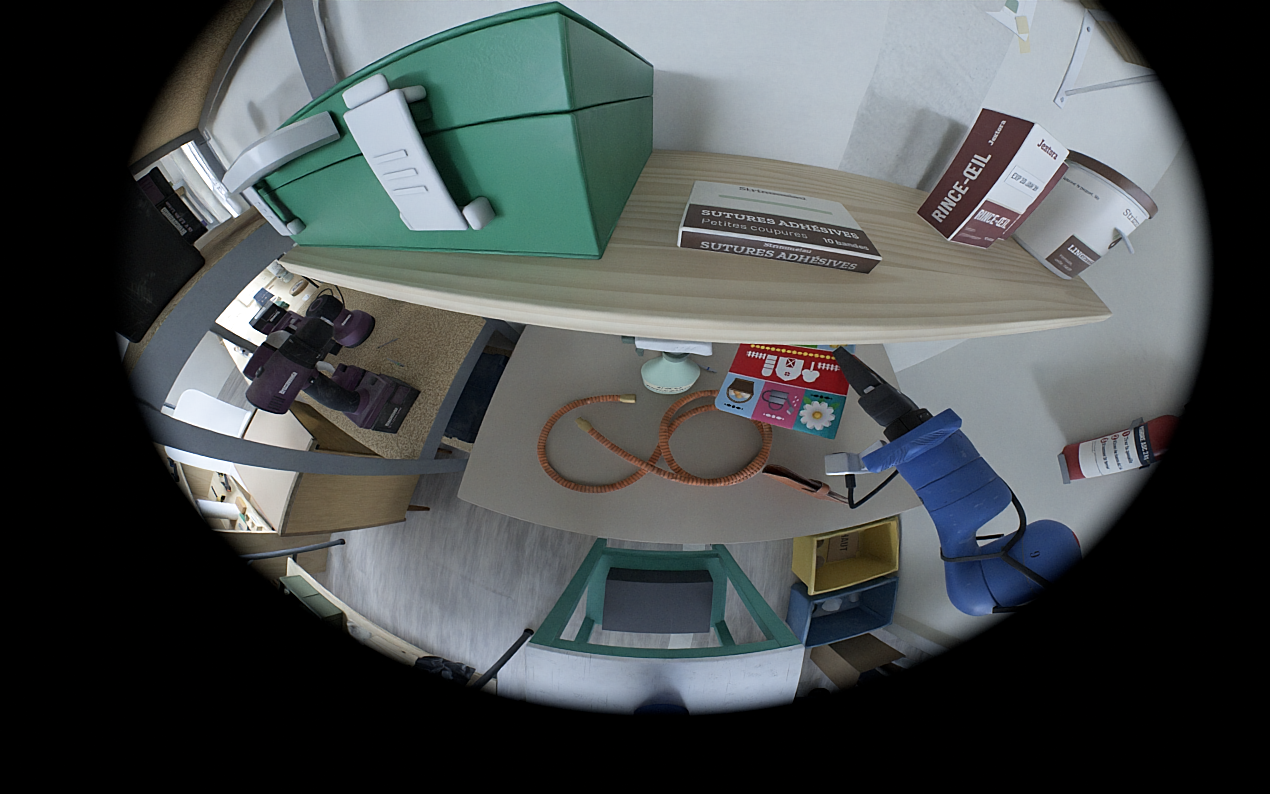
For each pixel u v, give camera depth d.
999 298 0.076
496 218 0.074
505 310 0.078
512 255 0.091
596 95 0.057
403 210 0.057
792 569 0.394
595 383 0.438
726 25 0.115
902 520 0.397
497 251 0.089
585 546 0.519
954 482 0.075
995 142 0.068
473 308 0.081
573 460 0.320
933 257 0.100
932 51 0.086
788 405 0.267
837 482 0.273
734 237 0.085
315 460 0.087
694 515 0.253
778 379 0.300
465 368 0.405
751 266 0.089
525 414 0.376
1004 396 0.337
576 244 0.082
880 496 0.233
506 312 0.079
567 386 0.429
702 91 0.164
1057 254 0.091
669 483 0.298
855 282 0.084
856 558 0.371
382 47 0.097
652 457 0.325
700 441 0.357
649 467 0.301
